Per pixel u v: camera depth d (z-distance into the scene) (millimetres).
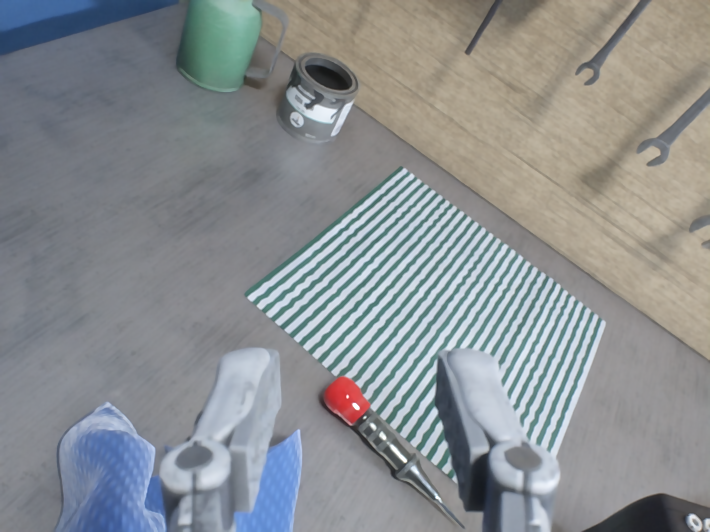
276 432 464
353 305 577
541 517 96
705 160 639
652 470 599
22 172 523
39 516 369
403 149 783
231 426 113
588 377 647
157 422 433
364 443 489
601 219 725
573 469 559
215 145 643
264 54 793
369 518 451
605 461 581
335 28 759
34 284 462
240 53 673
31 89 588
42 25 691
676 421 659
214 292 523
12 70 594
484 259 703
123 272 500
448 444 127
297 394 492
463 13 677
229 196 604
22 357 424
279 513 401
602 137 676
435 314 613
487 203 782
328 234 625
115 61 664
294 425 474
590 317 715
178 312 496
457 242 704
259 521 395
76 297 469
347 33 755
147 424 429
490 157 750
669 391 687
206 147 636
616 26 614
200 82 690
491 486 105
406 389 539
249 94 725
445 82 728
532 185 743
